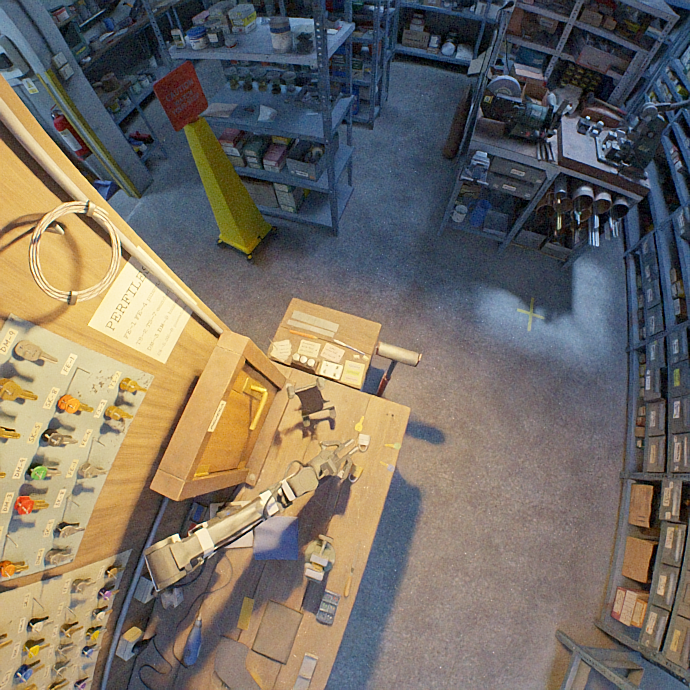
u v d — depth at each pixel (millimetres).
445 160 2701
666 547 1244
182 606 832
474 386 1976
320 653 793
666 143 1945
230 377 645
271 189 2196
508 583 1578
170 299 594
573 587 1550
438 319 2142
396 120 2913
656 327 1792
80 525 494
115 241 391
